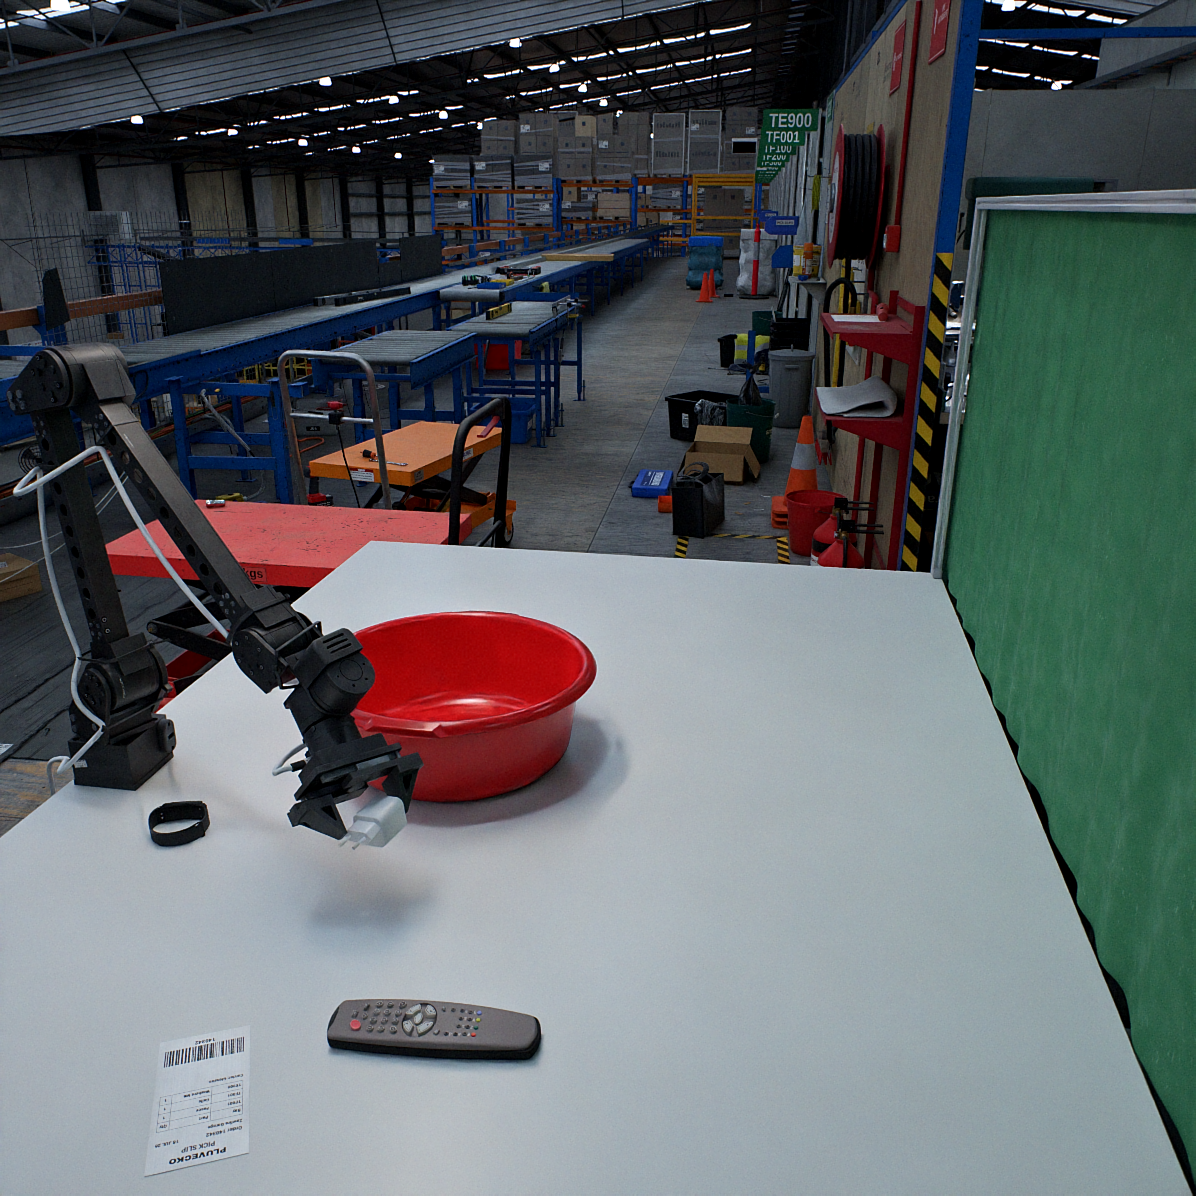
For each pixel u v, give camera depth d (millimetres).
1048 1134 889
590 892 1197
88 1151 868
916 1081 942
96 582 1323
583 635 1910
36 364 1196
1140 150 6976
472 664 1640
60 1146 872
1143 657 1043
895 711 1630
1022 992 1049
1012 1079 944
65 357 1181
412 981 1059
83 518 1306
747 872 1235
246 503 3149
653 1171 853
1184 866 898
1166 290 1043
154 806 1363
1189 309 982
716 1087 934
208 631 3851
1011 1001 1037
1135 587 1081
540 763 1395
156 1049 972
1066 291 1408
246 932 1129
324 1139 880
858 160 3949
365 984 1055
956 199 2904
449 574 2220
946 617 2003
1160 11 9584
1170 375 1024
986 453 1848
